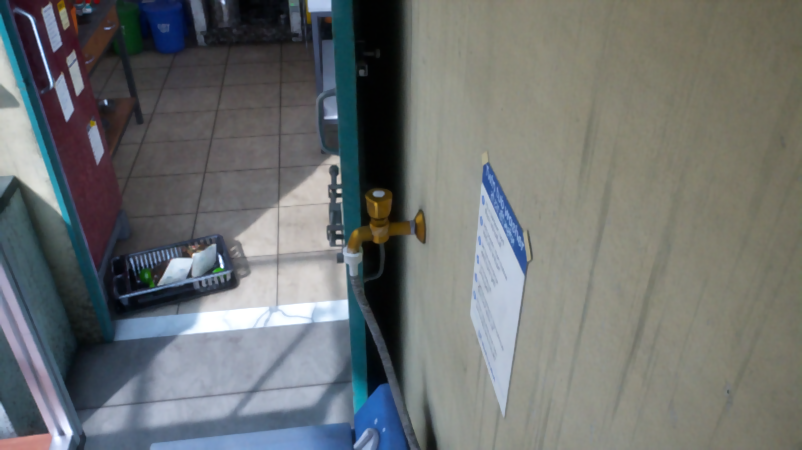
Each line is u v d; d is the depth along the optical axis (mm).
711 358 288
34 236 2258
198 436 2226
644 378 352
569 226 442
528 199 523
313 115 4241
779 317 243
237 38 5282
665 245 319
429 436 1208
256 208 3360
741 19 251
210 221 3265
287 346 2568
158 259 3016
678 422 320
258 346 2568
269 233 3182
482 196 667
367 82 1942
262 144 3920
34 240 2256
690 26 285
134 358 2517
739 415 271
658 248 326
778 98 235
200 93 4522
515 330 585
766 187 244
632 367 365
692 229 295
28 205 2221
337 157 3792
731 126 262
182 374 2451
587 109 397
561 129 442
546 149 474
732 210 265
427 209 1027
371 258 2348
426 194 1026
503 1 549
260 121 4170
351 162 1184
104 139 2875
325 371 2463
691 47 285
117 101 3988
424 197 1048
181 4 5065
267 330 2640
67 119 2460
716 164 274
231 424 2266
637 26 330
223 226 3230
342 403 2340
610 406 398
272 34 5300
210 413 2305
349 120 1138
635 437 368
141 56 5088
